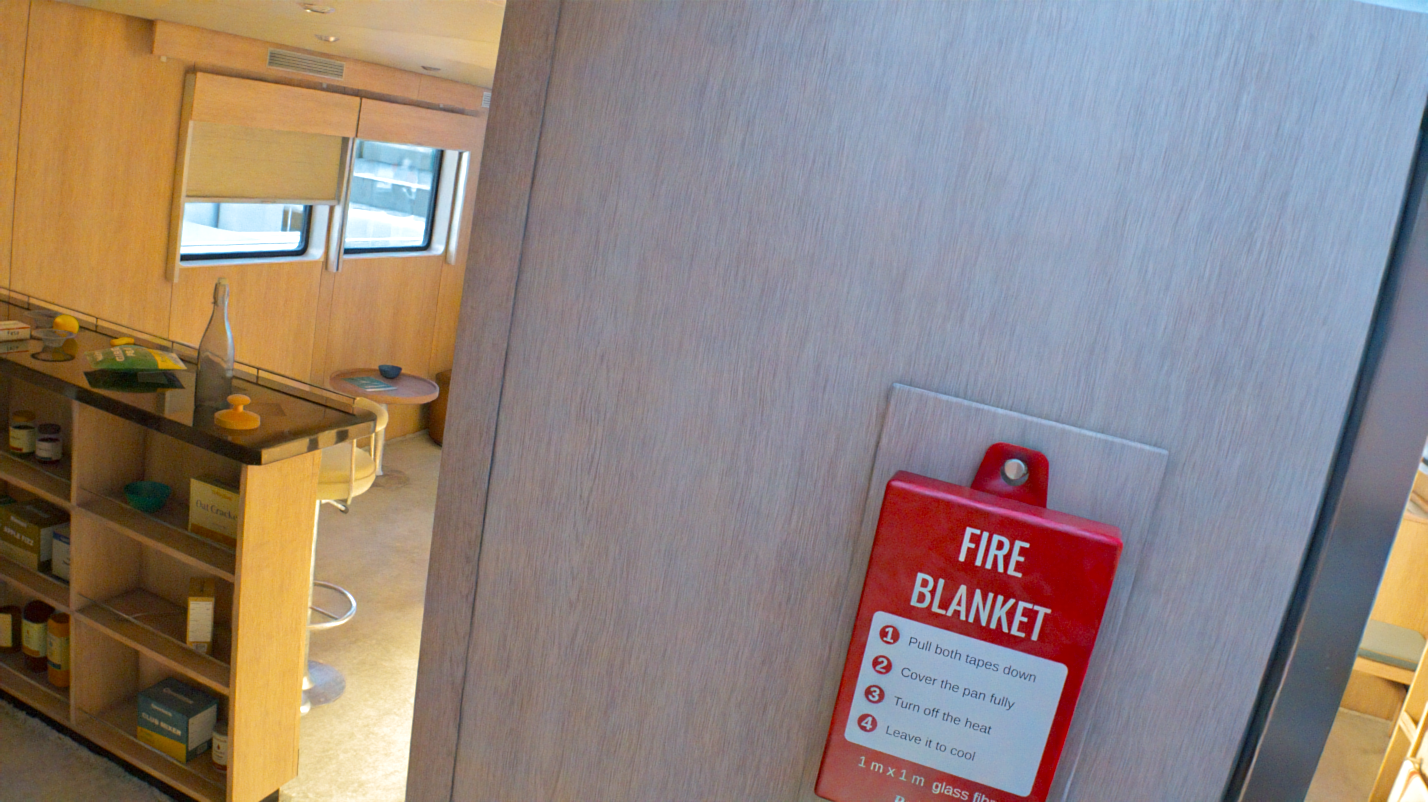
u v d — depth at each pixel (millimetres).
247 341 4421
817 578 849
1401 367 679
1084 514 760
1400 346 678
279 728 2436
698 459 872
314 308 4791
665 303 864
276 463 2232
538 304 906
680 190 847
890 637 781
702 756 908
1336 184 678
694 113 834
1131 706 773
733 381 852
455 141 5421
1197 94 702
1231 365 718
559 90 873
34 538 2547
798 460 842
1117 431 753
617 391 890
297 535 2355
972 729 768
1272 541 723
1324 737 727
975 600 755
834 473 833
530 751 972
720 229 839
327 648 3351
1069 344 757
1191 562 745
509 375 925
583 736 949
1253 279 706
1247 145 695
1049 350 763
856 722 800
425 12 1997
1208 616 745
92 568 2461
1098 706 782
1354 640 711
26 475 2477
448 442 952
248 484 2160
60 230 3399
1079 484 759
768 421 847
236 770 2310
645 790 934
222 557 2278
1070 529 726
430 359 5816
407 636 3546
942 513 756
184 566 2556
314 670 3181
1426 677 3060
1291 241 693
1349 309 685
